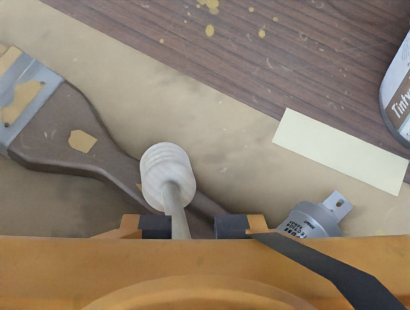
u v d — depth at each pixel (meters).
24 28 0.419
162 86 0.410
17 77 0.383
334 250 0.161
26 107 0.374
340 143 0.404
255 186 0.383
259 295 0.108
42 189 0.366
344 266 0.127
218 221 0.213
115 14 0.434
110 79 0.408
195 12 0.442
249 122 0.405
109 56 0.416
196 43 0.430
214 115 0.404
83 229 0.357
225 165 0.388
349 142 0.405
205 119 0.402
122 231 0.199
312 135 0.405
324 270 0.124
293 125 0.407
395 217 0.383
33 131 0.368
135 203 0.360
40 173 0.371
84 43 0.419
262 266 0.152
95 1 0.437
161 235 0.202
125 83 0.408
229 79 0.419
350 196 0.387
